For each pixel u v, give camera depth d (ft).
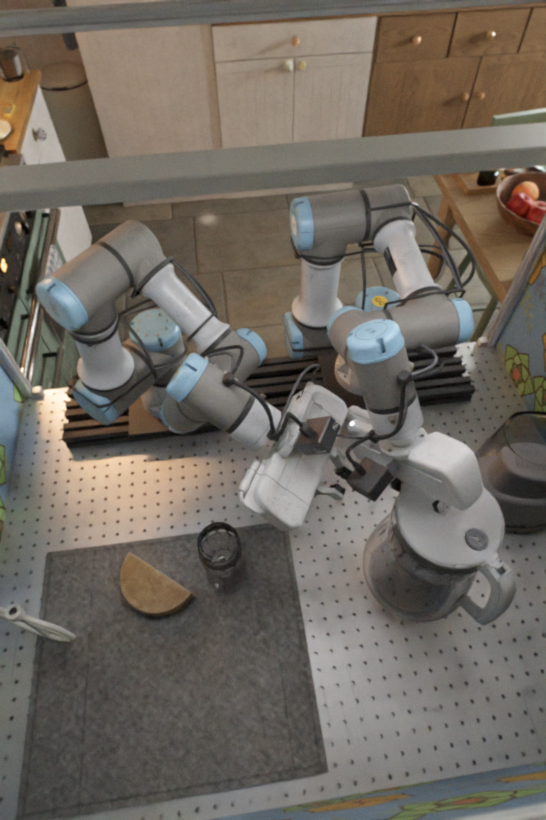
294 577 2.967
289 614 2.851
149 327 2.992
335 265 2.631
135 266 2.317
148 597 2.817
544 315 3.320
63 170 1.226
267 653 2.738
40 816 2.355
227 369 2.400
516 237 5.284
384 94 9.119
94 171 1.222
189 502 3.257
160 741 2.517
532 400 3.566
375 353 1.852
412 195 10.020
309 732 2.532
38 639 2.789
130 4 1.985
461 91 9.252
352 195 2.446
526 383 3.614
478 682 2.663
